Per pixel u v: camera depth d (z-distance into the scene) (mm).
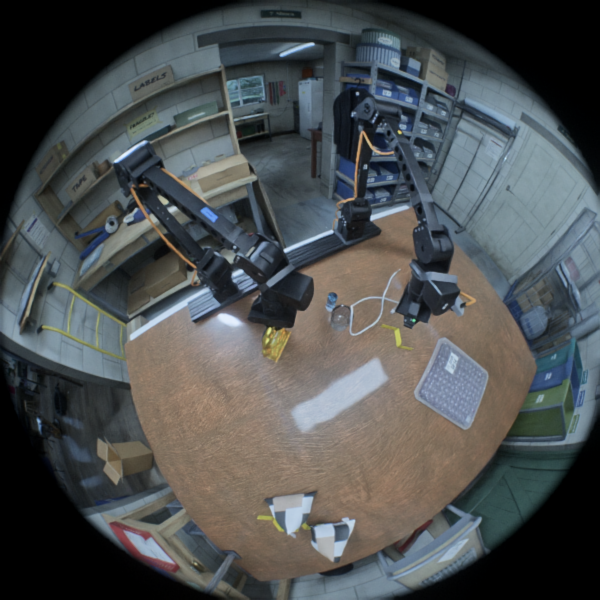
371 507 344
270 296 412
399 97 864
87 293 843
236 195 1100
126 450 706
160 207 348
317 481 410
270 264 332
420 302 402
